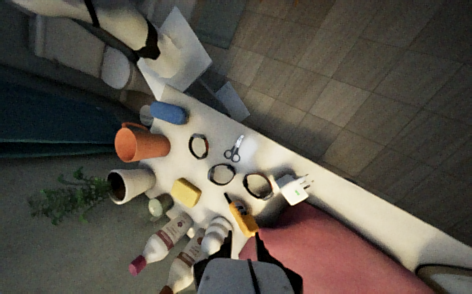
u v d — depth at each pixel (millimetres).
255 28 1049
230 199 348
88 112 753
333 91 898
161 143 394
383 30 781
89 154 573
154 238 314
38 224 296
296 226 235
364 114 849
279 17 979
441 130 732
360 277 192
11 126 392
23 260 243
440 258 226
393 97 791
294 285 123
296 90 982
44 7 248
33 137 395
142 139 331
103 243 324
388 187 839
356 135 874
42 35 897
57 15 269
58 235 297
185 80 500
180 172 433
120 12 307
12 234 264
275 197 323
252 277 113
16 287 216
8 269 227
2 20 851
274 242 261
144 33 367
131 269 259
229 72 1166
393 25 763
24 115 462
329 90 906
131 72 1081
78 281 253
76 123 586
